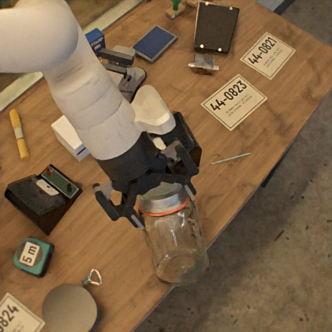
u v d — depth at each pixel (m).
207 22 1.111
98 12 1.205
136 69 1.075
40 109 1.021
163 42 1.127
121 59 0.916
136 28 1.174
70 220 0.876
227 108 1.040
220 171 0.951
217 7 1.109
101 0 1.233
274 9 2.388
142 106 0.505
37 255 0.793
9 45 0.370
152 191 0.613
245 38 1.171
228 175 0.947
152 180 0.545
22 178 0.922
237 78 1.091
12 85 1.044
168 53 1.129
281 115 1.038
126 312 0.779
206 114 1.031
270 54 1.141
